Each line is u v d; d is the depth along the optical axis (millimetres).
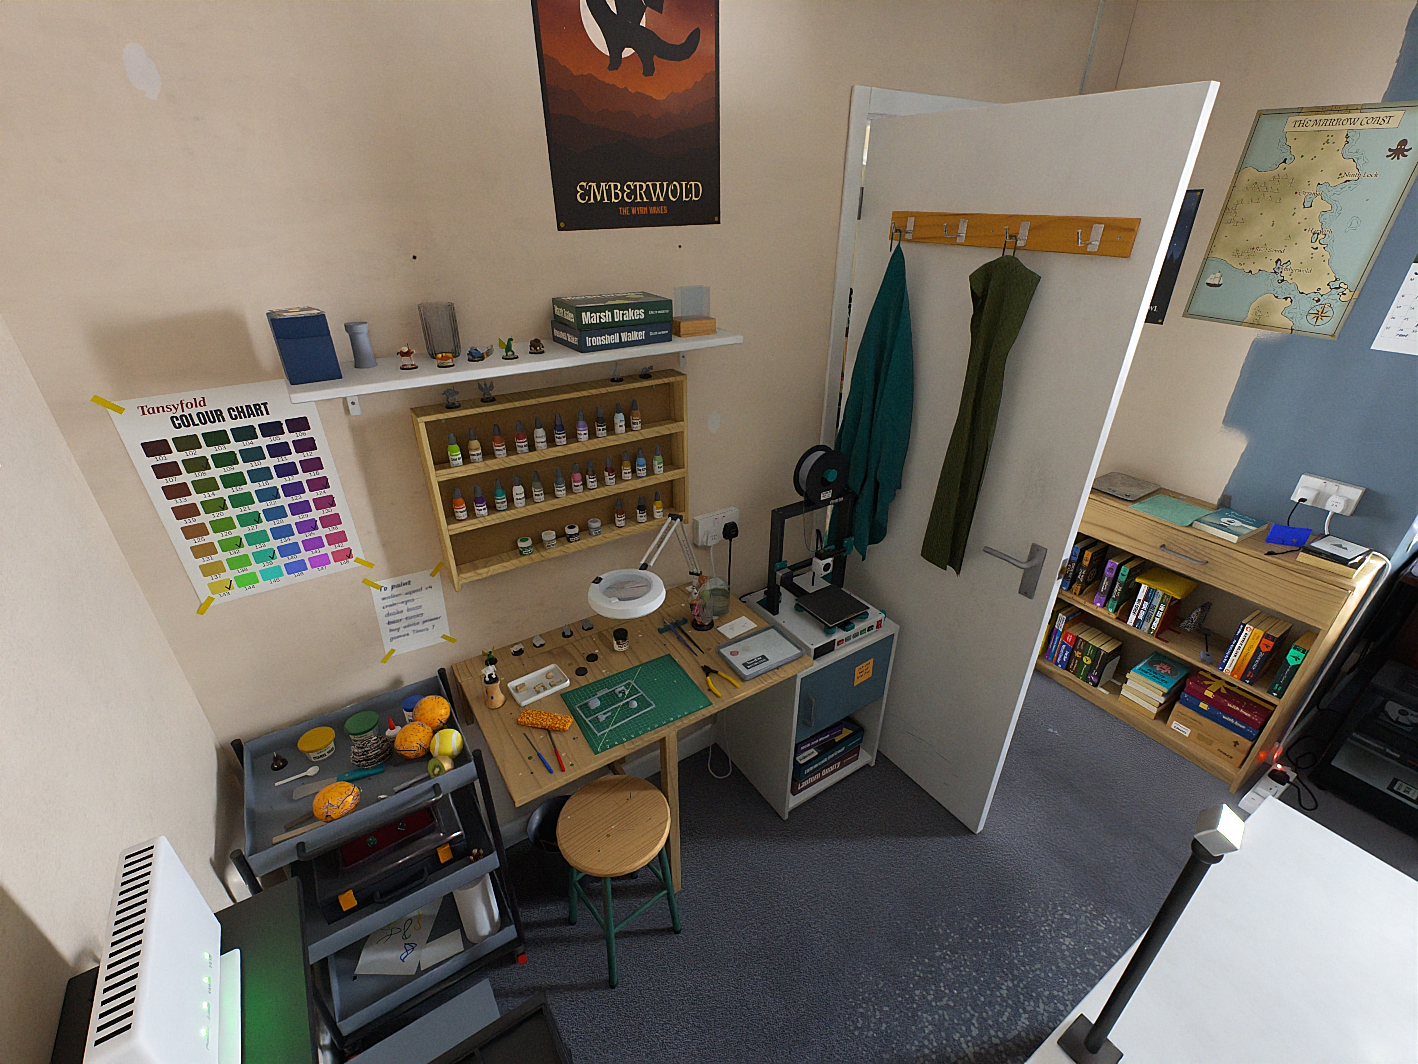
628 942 1733
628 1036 1540
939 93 1759
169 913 552
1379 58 1663
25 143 903
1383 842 2015
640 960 1693
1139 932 1764
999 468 1611
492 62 1167
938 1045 1527
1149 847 1995
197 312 1079
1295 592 1868
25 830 637
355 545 1375
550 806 1879
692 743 2291
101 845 771
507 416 1442
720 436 1815
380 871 1380
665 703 1503
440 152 1178
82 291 993
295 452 1242
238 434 1179
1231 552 1977
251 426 1186
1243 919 1039
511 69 1188
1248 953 992
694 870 1919
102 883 747
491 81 1178
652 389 1623
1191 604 2365
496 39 1157
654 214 1448
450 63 1134
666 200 1451
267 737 1380
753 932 1759
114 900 536
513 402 1368
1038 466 1522
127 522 1140
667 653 1671
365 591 1428
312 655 1420
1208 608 2304
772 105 1502
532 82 1215
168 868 578
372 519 1374
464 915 1548
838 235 1762
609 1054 1508
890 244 1631
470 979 1650
